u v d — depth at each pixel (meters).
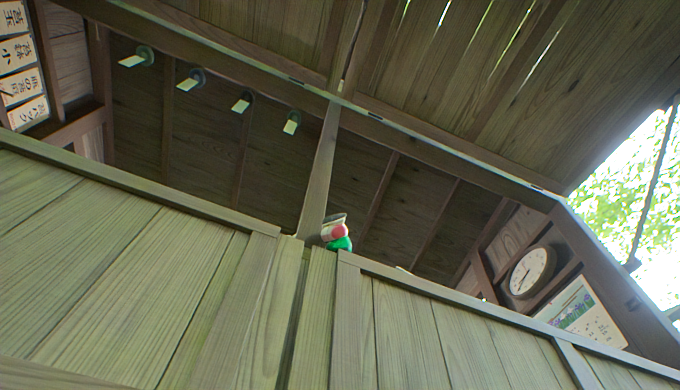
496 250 2.037
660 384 0.767
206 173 2.055
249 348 0.442
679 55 1.134
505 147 1.430
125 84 1.802
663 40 1.113
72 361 0.353
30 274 0.404
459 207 2.124
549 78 1.229
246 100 1.398
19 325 0.359
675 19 1.072
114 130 1.933
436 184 2.048
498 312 0.708
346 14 1.165
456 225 2.192
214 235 0.576
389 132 1.442
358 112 1.401
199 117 1.880
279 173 2.040
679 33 1.095
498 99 1.291
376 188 2.073
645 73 1.184
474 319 0.680
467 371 0.562
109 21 1.263
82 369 0.351
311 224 0.726
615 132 1.326
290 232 2.258
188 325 0.463
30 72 1.325
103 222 0.505
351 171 2.020
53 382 0.321
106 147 1.882
